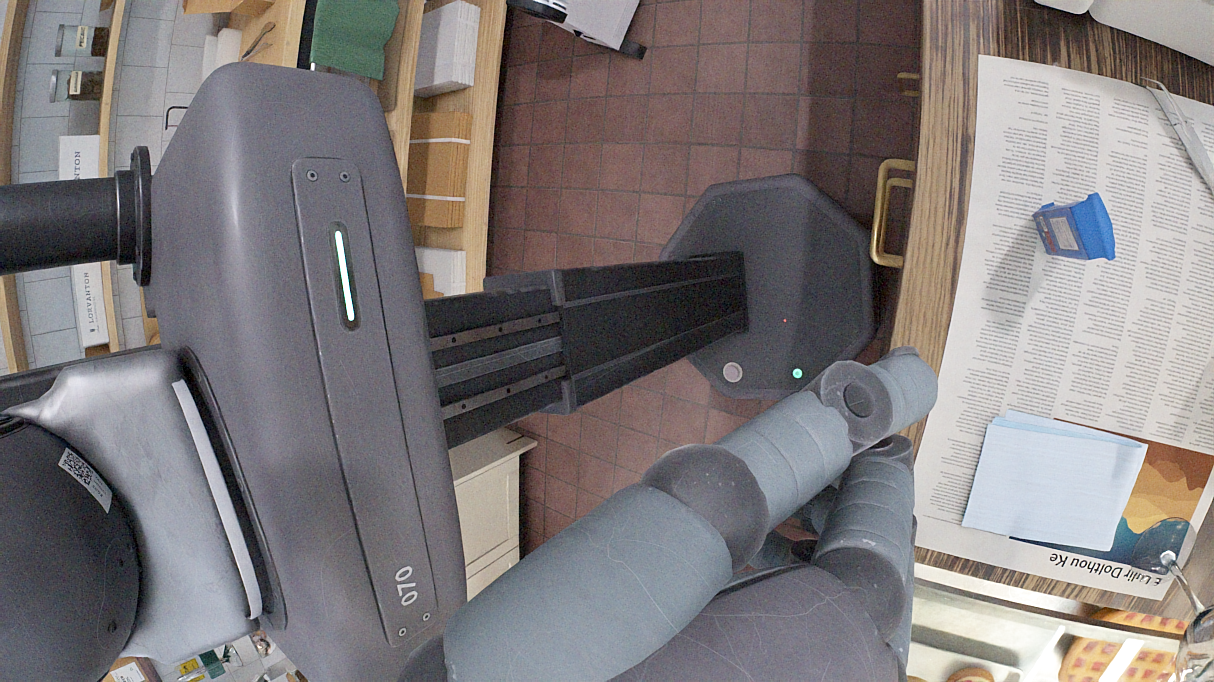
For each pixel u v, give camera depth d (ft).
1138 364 0.869
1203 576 0.746
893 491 0.273
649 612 0.177
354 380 0.508
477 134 5.221
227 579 0.546
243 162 0.419
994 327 1.082
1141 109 0.759
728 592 0.196
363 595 0.506
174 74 3.443
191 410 0.491
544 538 6.477
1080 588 0.986
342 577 0.483
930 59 1.043
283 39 2.941
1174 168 0.737
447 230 5.703
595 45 4.843
